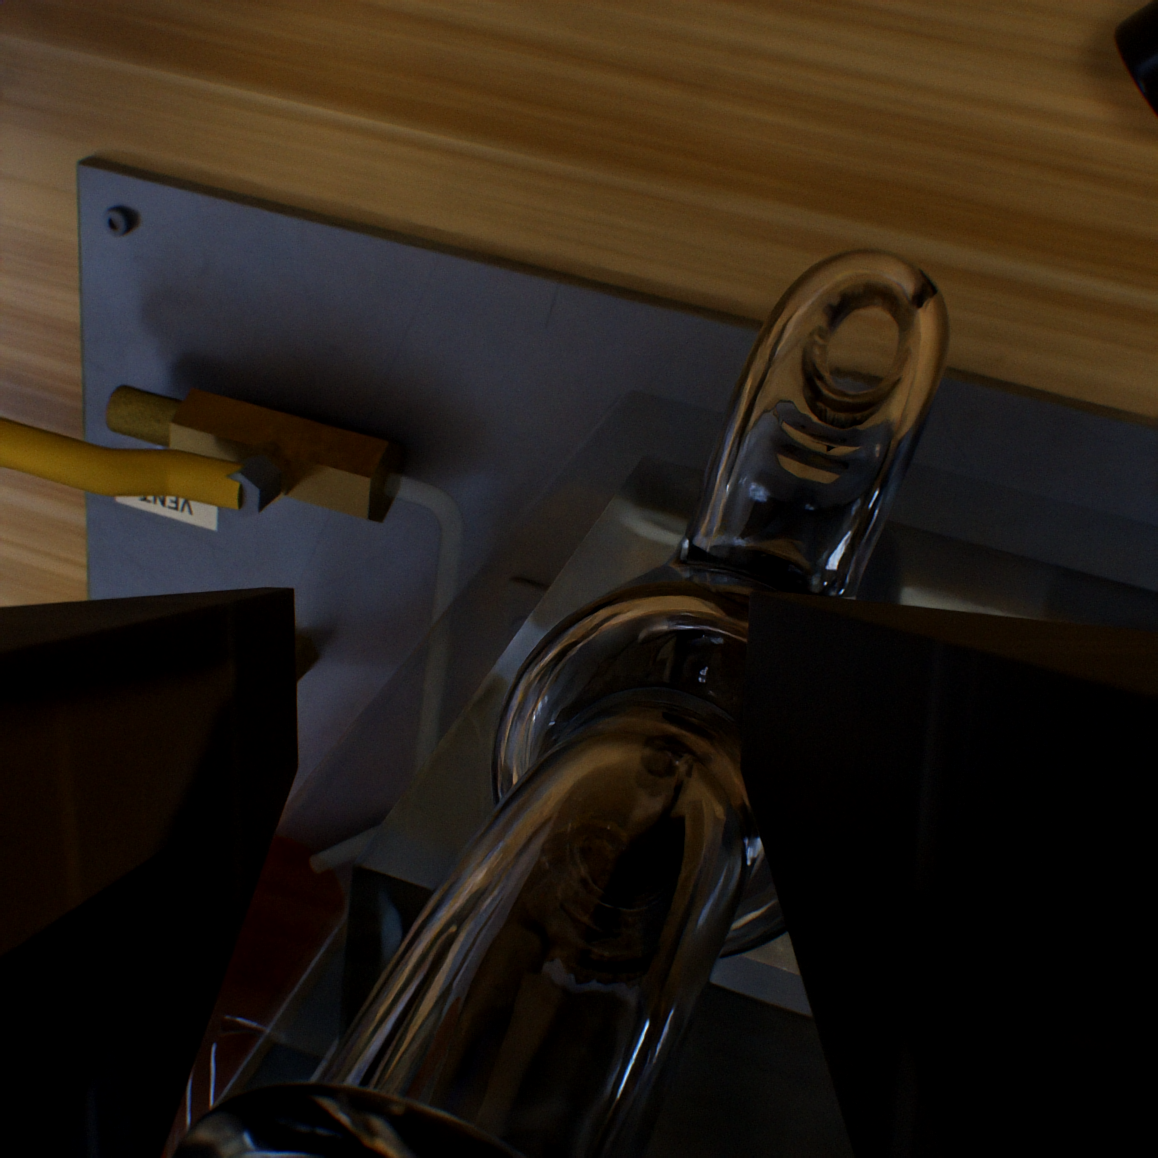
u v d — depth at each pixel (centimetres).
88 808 5.6
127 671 5.9
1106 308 32.6
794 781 7.5
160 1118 6.5
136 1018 6.2
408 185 36.2
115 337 39.9
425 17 34.3
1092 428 33.3
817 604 7.4
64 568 44.8
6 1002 6.0
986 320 33.5
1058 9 30.4
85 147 38.4
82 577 44.8
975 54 31.2
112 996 6.0
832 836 6.9
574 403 36.8
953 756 5.5
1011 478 34.3
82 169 38.0
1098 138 31.2
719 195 34.1
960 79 31.5
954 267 33.2
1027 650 5.3
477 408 37.6
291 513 40.7
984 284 33.2
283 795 8.3
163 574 43.0
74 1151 5.6
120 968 6.1
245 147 37.0
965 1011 6.1
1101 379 33.3
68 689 5.4
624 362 35.9
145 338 39.6
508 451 37.9
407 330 37.2
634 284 35.6
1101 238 32.0
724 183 33.9
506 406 37.3
